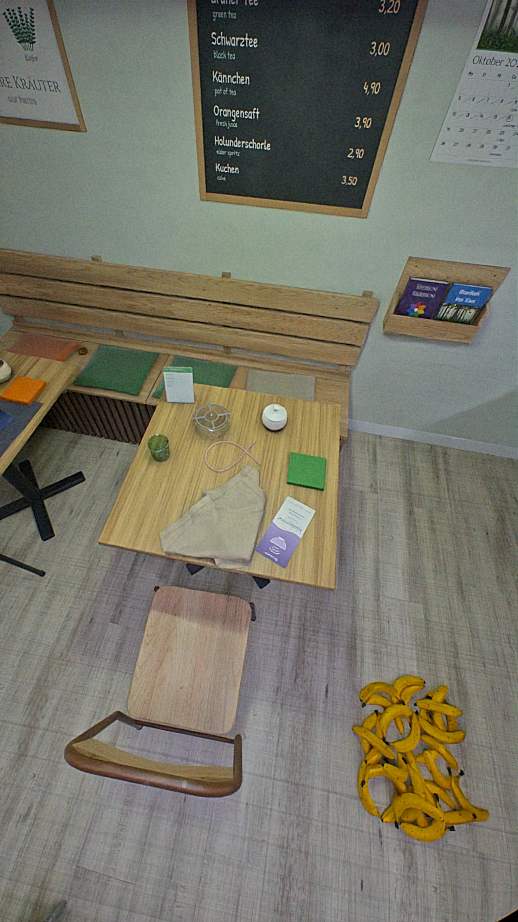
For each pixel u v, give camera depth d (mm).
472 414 1928
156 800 1226
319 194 1254
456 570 1719
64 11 1033
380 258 1388
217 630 1134
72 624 1540
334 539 1028
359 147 1131
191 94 1119
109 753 738
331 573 970
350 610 1601
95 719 1350
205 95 1110
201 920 1078
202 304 1674
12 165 1397
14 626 1531
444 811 1229
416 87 1010
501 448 2083
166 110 1162
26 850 1154
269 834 1186
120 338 1977
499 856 1169
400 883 1131
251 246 1454
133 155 1282
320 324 1629
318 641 1524
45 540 1743
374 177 1180
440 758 1309
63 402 1906
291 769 1279
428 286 1390
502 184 1138
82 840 1169
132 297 1723
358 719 1368
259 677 1441
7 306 1937
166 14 998
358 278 1469
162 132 1211
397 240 1325
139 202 1406
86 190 1412
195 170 1279
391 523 1858
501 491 1989
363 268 1432
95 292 1743
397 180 1182
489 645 1530
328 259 1432
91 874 1127
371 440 2183
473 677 1460
